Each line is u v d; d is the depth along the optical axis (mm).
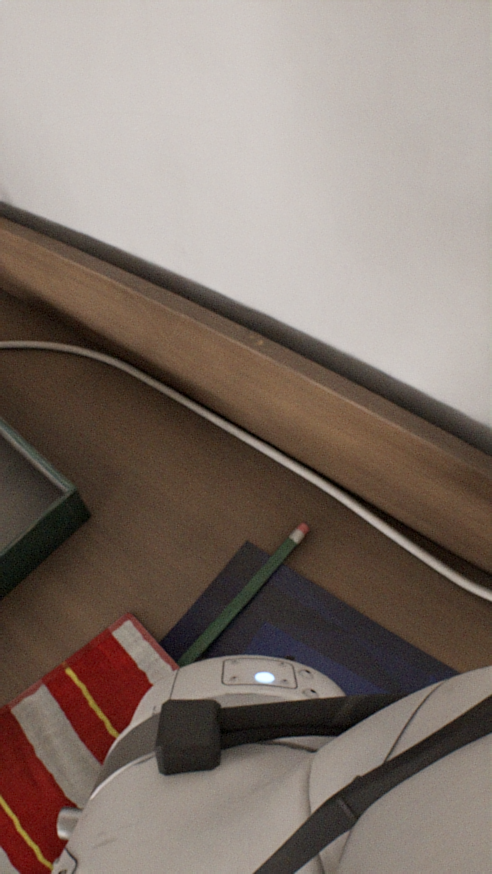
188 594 314
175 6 202
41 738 252
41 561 324
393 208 222
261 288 318
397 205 220
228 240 305
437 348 263
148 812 77
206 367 355
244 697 114
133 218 346
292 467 360
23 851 209
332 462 338
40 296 448
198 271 344
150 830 71
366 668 283
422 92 173
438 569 313
